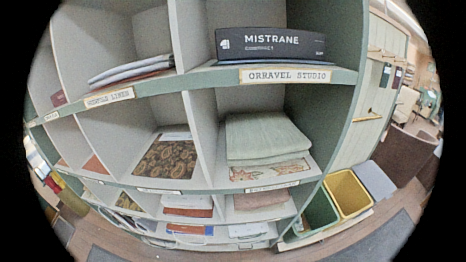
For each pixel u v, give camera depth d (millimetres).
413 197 629
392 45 369
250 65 173
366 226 710
